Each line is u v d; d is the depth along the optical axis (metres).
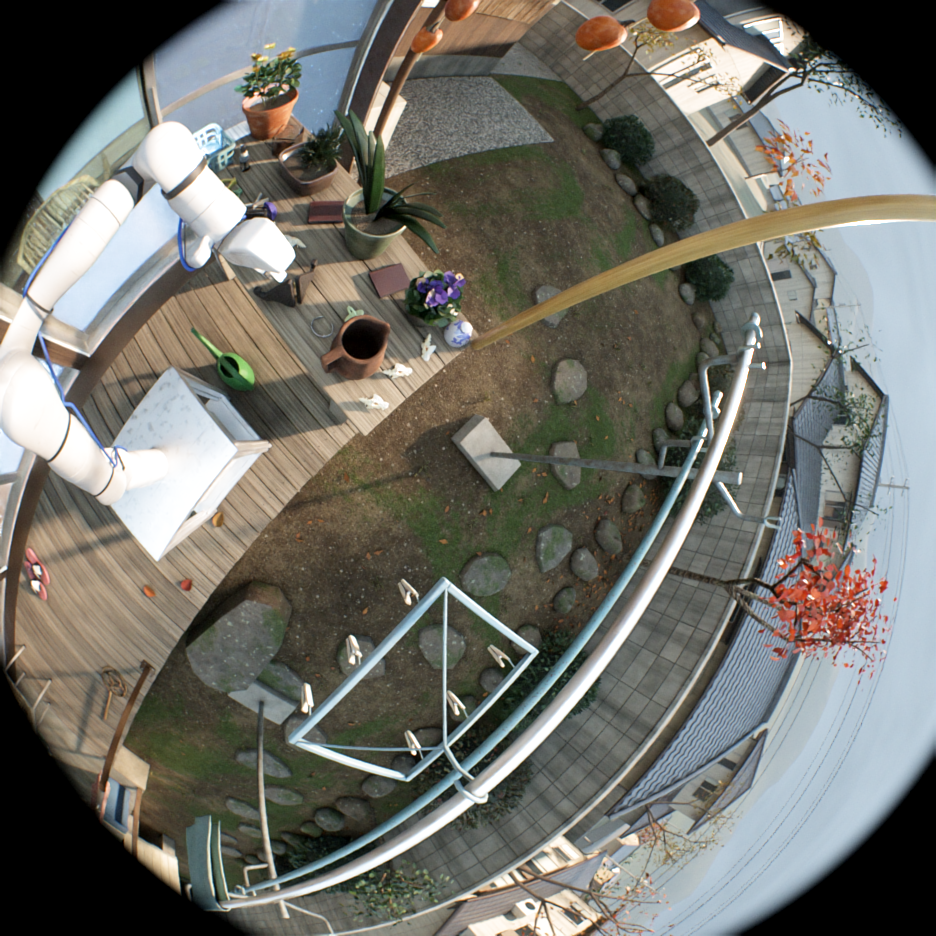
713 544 2.889
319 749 0.331
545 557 2.546
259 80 0.255
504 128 2.088
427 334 0.832
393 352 0.789
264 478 1.256
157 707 0.944
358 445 1.807
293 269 0.625
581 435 2.717
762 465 3.059
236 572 1.438
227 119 0.403
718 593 2.461
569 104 2.534
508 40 1.271
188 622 1.012
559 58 2.088
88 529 0.676
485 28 1.010
